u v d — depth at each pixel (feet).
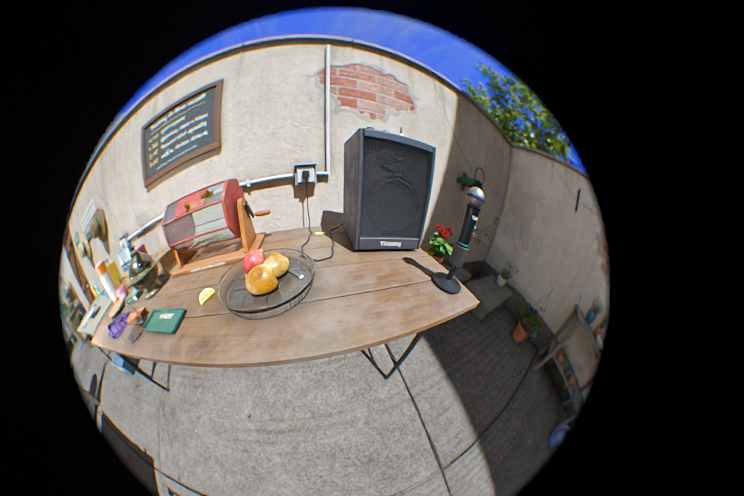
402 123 1.755
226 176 1.828
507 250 3.668
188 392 2.040
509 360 2.343
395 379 2.769
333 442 1.832
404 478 1.084
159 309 0.953
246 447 1.525
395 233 1.760
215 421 1.759
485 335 3.242
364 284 1.358
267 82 0.875
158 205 1.487
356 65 0.815
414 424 1.945
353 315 1.088
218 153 1.510
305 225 2.808
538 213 1.744
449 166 2.396
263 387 2.601
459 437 1.423
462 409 1.896
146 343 0.666
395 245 1.786
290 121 1.540
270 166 1.977
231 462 1.160
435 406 2.141
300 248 1.925
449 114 1.453
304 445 1.761
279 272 1.331
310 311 1.118
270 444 1.689
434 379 2.620
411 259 1.729
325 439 1.879
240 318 1.041
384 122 1.747
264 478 1.081
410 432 1.835
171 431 1.057
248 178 1.991
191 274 1.539
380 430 1.966
